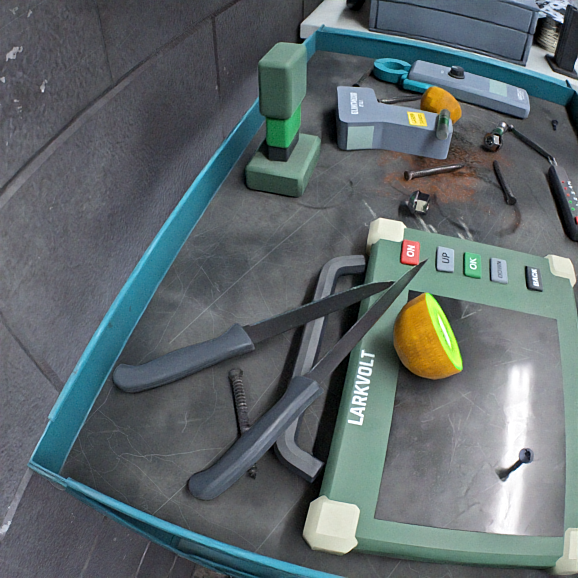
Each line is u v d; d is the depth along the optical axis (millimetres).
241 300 383
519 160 520
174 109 462
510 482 254
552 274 362
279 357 349
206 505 278
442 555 231
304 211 450
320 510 247
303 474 274
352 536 238
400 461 267
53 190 315
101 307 423
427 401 292
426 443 274
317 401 327
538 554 222
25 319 315
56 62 272
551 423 277
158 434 309
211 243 424
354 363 314
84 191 354
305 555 258
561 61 687
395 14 704
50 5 242
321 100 595
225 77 563
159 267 392
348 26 762
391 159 508
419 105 594
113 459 295
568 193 458
